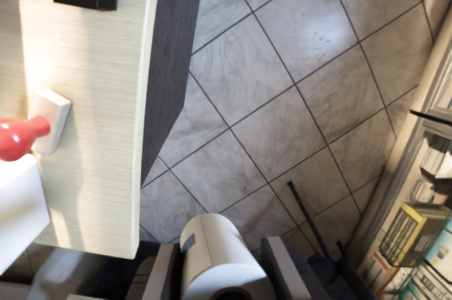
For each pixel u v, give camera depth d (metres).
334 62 0.924
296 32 0.872
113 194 0.236
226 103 0.958
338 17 0.859
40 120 0.177
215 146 1.023
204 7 0.818
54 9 0.169
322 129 1.030
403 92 0.991
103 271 0.873
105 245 0.261
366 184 1.161
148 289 0.064
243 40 0.872
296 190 1.078
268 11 0.838
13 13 0.168
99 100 0.200
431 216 0.977
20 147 0.146
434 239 1.017
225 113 0.973
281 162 1.075
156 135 0.434
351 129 1.041
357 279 0.652
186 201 1.115
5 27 0.171
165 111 0.496
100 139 0.214
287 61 0.912
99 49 0.185
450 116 0.815
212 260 0.071
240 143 1.028
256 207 1.157
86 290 0.971
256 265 0.072
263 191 1.125
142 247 1.068
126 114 0.207
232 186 1.102
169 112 0.559
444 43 0.867
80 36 0.179
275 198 1.145
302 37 0.881
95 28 0.178
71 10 0.171
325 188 1.148
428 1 0.851
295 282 0.065
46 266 0.968
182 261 0.087
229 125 0.993
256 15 0.841
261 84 0.939
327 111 1.001
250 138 1.021
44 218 0.228
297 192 1.060
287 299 0.059
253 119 0.991
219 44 0.871
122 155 0.221
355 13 0.856
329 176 1.123
